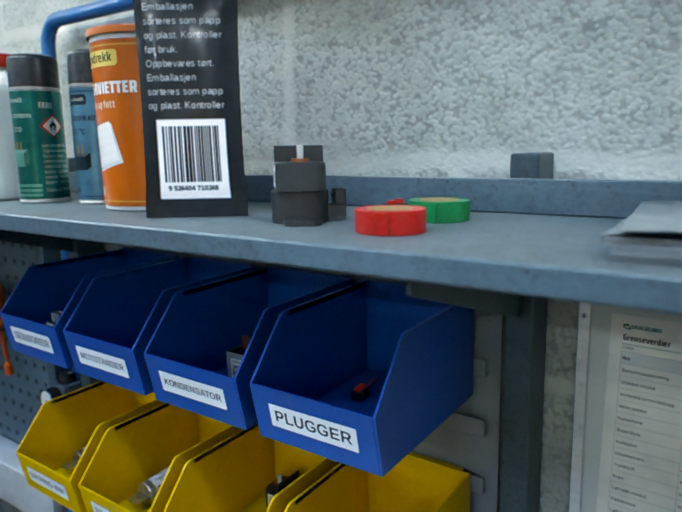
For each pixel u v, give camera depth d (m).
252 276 0.842
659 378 0.595
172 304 0.728
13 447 1.417
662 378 0.594
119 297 0.862
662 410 0.598
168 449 0.961
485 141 0.678
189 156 0.600
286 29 0.813
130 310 0.880
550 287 0.340
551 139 0.636
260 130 0.866
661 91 0.572
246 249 0.472
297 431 0.588
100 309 0.839
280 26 0.818
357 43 0.754
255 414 0.648
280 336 0.637
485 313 0.689
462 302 0.493
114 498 0.883
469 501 0.732
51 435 0.974
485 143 0.678
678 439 0.593
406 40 0.715
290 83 0.823
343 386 0.738
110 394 1.060
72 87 0.772
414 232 0.464
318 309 0.690
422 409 0.600
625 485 0.629
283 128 0.842
